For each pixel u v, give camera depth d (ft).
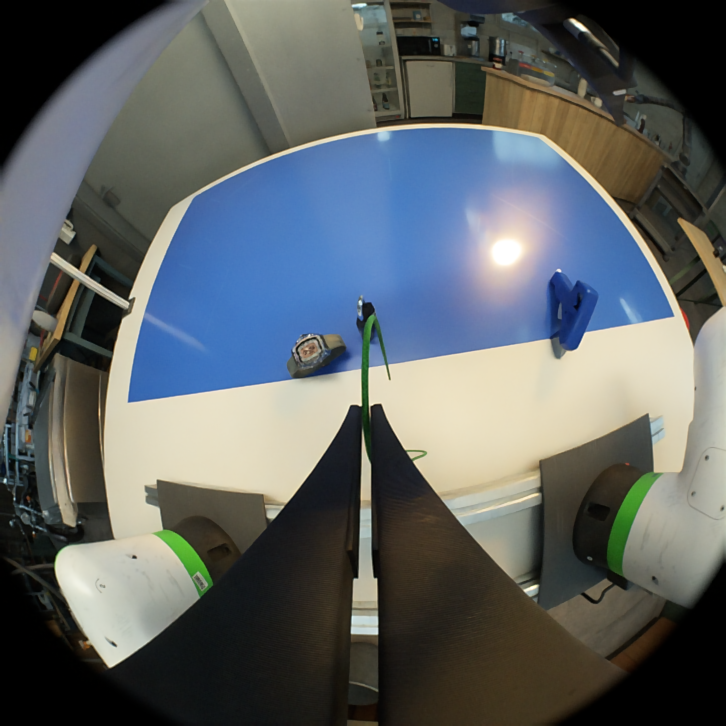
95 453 1.729
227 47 0.655
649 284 0.938
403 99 5.824
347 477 0.178
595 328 0.970
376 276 1.278
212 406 1.219
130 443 1.267
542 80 1.651
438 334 1.122
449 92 4.979
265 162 2.090
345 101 1.740
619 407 0.822
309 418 1.108
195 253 1.718
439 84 4.683
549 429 0.895
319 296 1.300
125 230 2.524
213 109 1.535
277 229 1.565
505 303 1.110
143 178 1.988
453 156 1.587
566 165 1.434
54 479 0.953
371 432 0.246
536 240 1.195
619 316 0.950
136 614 0.209
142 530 1.038
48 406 1.233
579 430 0.855
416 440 1.000
